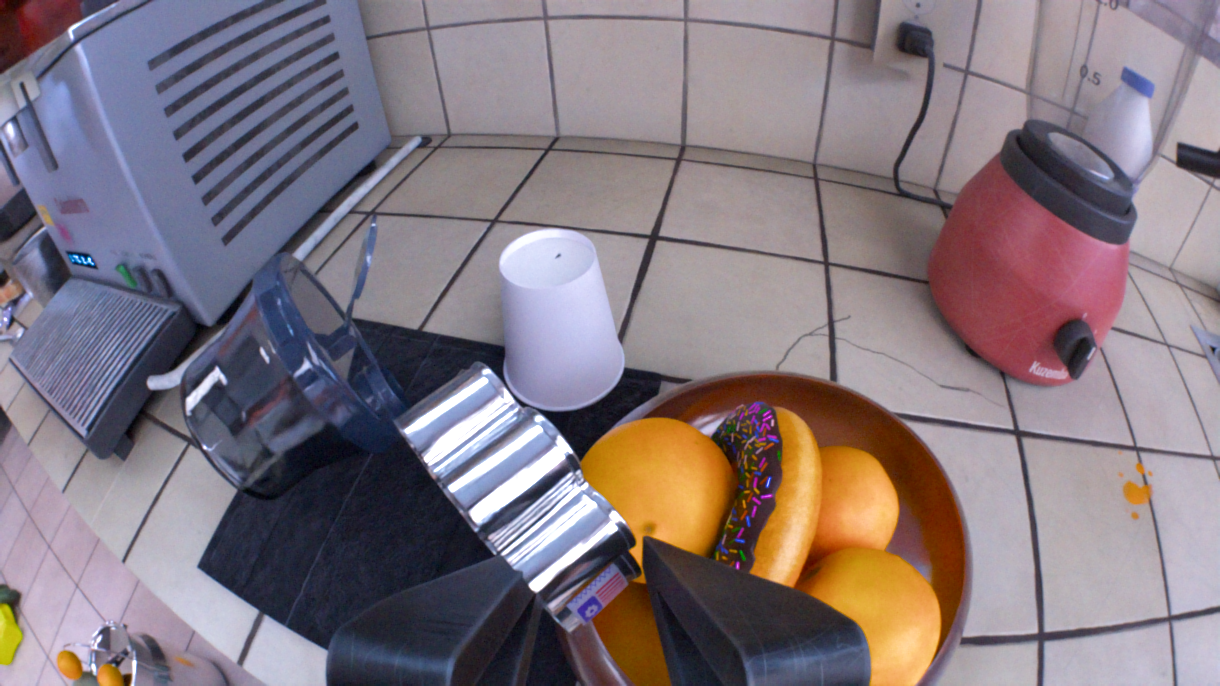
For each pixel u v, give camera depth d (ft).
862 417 0.848
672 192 1.631
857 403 0.824
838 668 0.190
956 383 1.046
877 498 0.622
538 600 0.386
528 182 1.726
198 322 1.234
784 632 0.214
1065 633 0.596
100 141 0.770
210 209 1.145
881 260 1.361
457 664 0.201
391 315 1.309
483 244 1.493
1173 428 0.826
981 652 0.631
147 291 1.163
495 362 1.160
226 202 1.198
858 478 0.638
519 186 1.712
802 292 1.282
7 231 1.525
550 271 0.942
